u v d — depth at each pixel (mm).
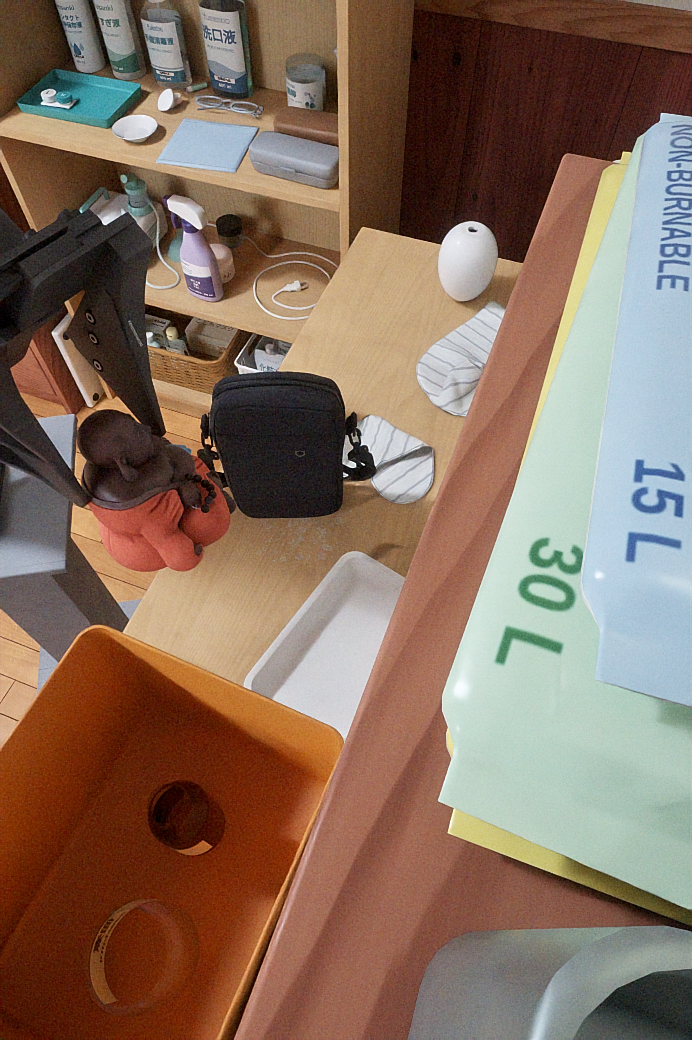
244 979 357
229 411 556
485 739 116
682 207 171
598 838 109
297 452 605
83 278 325
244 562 681
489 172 1345
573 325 172
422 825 132
